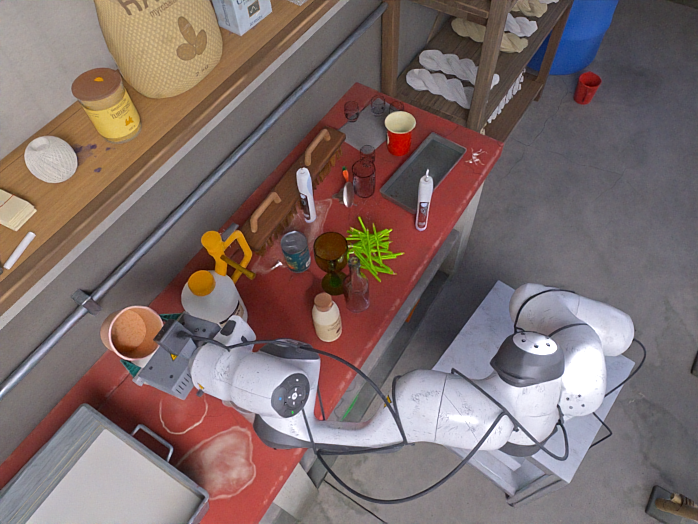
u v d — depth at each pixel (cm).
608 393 131.9
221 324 119.9
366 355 128.6
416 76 195.0
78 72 88.5
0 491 109.3
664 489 174.6
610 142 259.5
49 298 105.6
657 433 186.8
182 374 84.2
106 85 77.9
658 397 193.4
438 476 181.3
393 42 175.2
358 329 129.4
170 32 80.9
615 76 284.3
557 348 81.2
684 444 184.6
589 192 243.7
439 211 147.5
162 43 80.9
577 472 180.8
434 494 178.4
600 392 85.1
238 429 117.6
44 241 74.9
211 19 87.3
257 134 136.3
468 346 144.5
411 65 206.0
